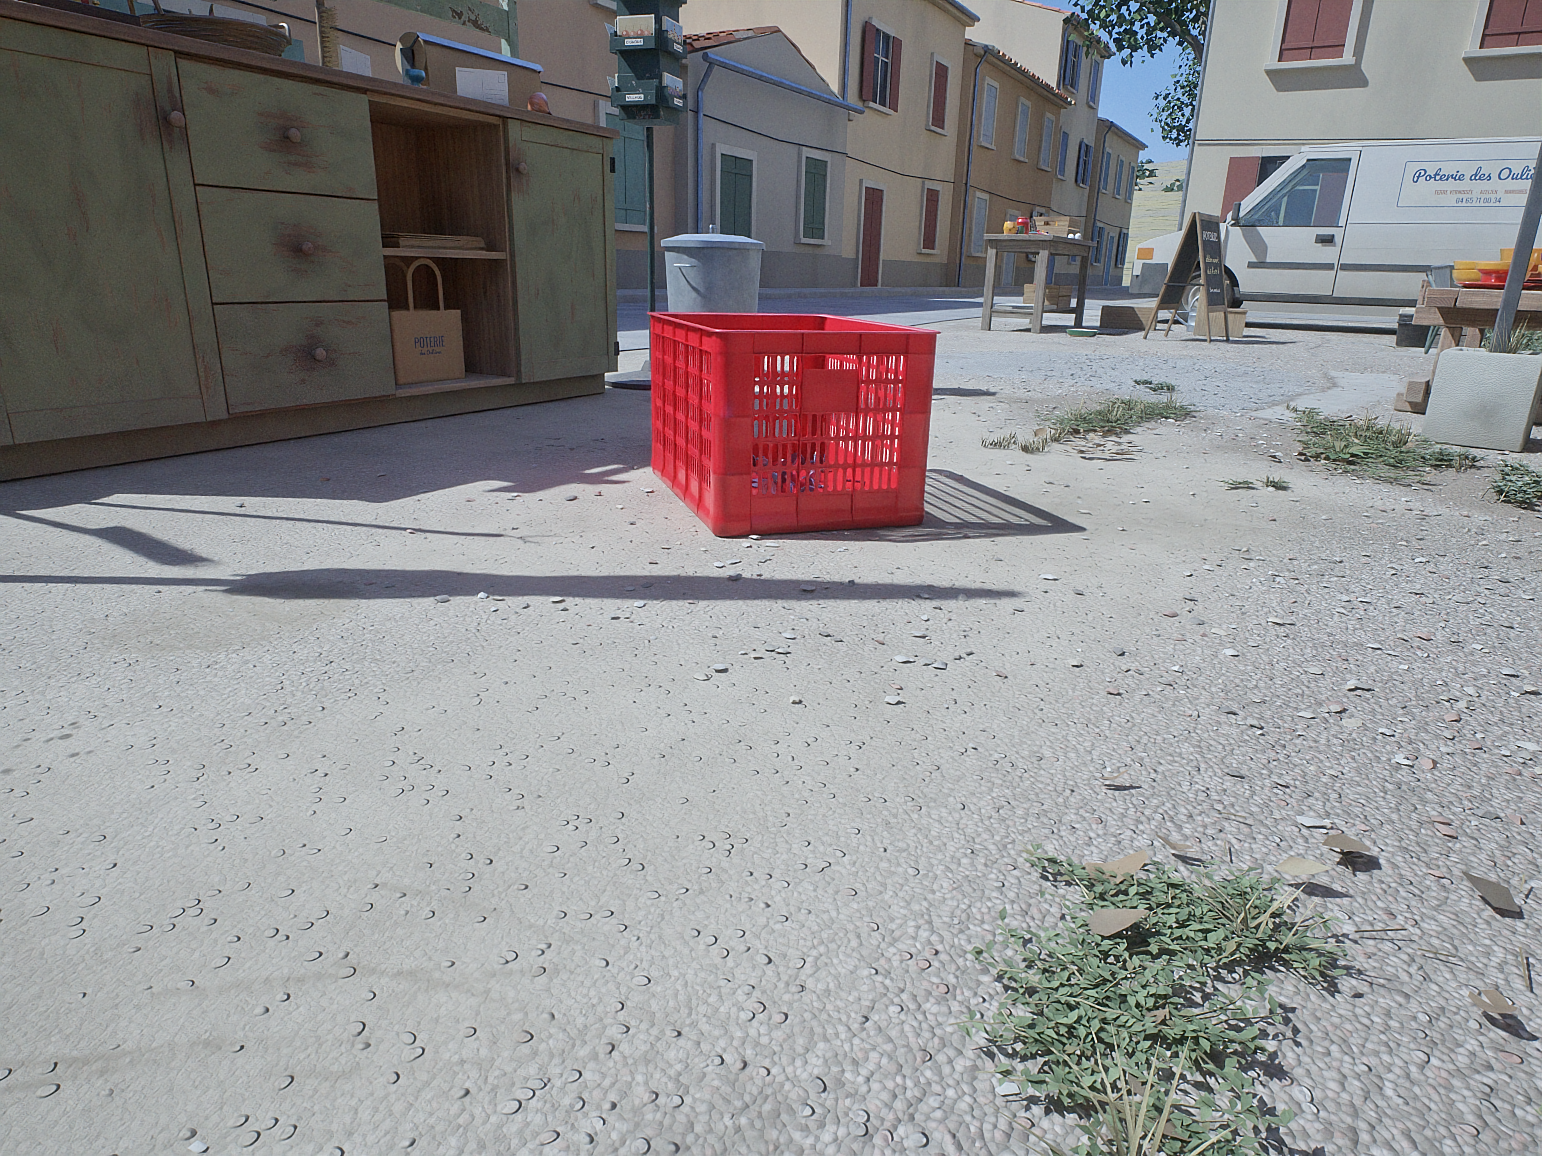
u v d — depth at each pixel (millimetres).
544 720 1024
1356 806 900
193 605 1332
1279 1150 543
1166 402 3650
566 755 952
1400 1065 603
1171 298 7749
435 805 860
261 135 2252
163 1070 575
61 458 2062
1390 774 962
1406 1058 609
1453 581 1599
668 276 4195
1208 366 5489
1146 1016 620
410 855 786
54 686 1071
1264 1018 640
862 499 1797
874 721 1046
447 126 2967
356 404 2673
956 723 1045
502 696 1077
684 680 1131
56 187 1921
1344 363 5946
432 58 2888
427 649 1202
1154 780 938
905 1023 626
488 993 644
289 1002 630
